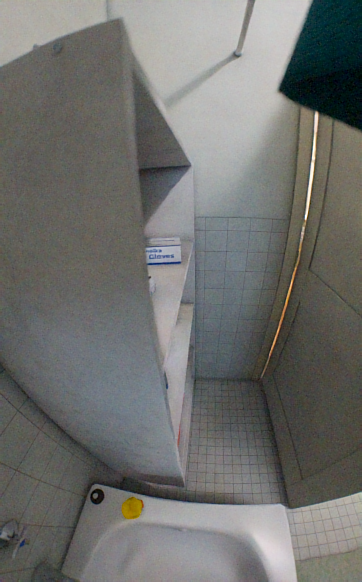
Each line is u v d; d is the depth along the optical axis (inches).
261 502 25.41
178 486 29.45
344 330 20.85
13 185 4.93
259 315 42.08
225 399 48.62
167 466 19.01
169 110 25.62
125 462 21.09
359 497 21.56
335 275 23.76
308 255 30.89
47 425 15.13
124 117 3.91
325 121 21.17
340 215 22.01
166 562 15.74
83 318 7.29
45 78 3.39
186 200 30.88
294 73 2.34
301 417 28.51
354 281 19.83
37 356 9.51
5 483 9.02
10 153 4.43
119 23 2.72
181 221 32.68
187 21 18.07
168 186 30.07
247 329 44.38
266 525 14.99
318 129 23.29
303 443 25.89
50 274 6.45
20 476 10.52
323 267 26.80
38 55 3.05
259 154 27.46
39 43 10.26
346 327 20.52
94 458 22.26
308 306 30.65
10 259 6.37
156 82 23.48
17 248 6.08
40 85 3.48
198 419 43.73
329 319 24.35
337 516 19.96
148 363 8.13
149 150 16.03
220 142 27.36
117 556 15.04
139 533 17.86
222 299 41.11
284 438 32.53
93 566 11.56
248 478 30.00
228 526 15.51
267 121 24.73
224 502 26.28
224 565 14.96
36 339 8.65
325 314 25.45
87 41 2.94
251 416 43.26
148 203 31.75
